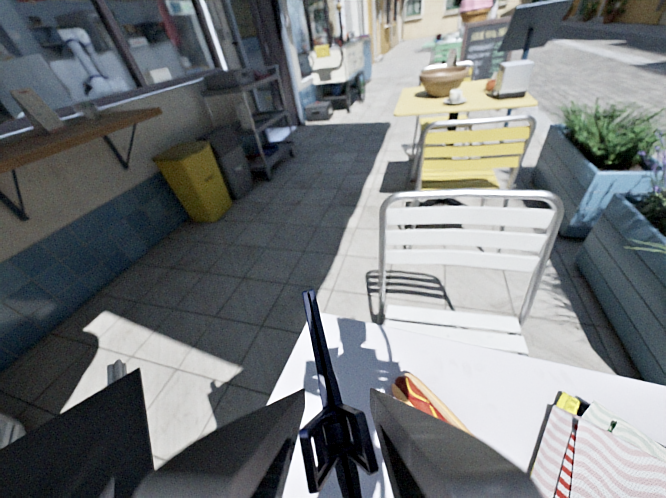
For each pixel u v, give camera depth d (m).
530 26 1.967
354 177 2.616
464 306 1.324
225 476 0.058
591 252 1.288
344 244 1.831
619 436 0.295
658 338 0.913
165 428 1.077
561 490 0.271
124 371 0.453
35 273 1.486
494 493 0.054
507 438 0.321
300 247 1.871
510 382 0.367
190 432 1.053
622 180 1.296
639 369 0.977
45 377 1.338
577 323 1.182
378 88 5.893
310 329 0.145
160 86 2.163
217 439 0.074
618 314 1.094
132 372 0.428
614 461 0.279
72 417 0.386
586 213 1.442
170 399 1.166
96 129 1.348
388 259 0.801
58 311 1.596
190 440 1.031
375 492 0.300
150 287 1.760
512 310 1.274
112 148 1.786
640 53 5.031
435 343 0.425
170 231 2.263
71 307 1.654
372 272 1.590
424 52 10.012
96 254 1.758
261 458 0.073
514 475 0.057
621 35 6.872
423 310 0.844
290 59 3.797
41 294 1.517
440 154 1.186
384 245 0.769
